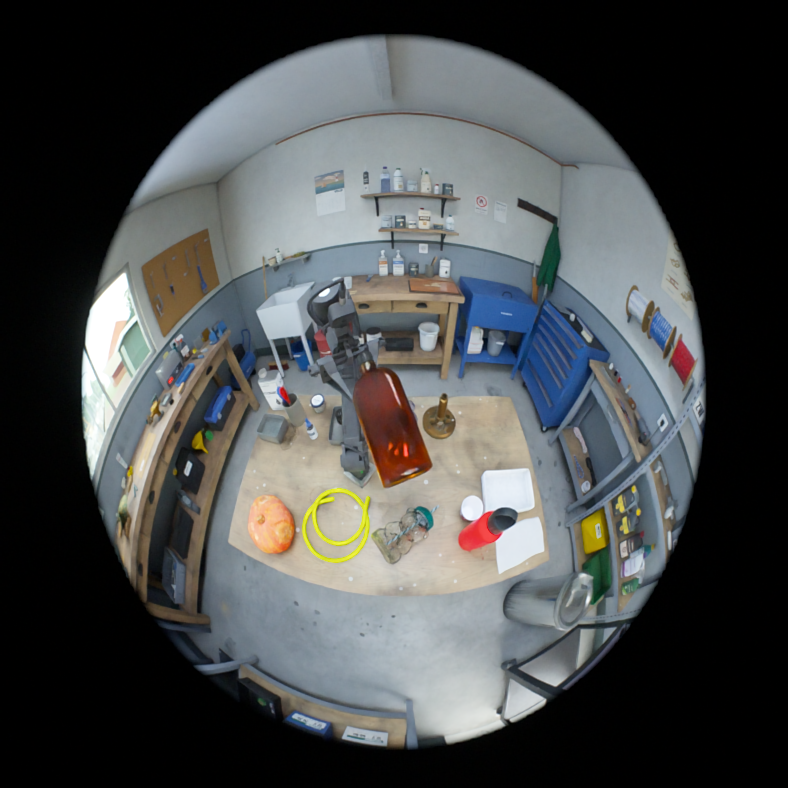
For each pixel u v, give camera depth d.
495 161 0.920
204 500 0.929
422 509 0.512
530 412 1.775
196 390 0.984
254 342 2.403
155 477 0.451
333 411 0.801
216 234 1.170
